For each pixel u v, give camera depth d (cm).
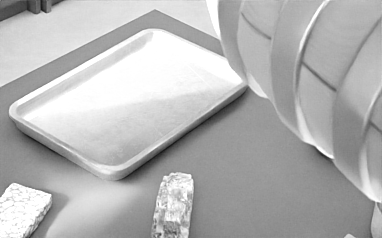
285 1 33.4
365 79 30.6
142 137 102.0
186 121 101.7
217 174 97.8
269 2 34.1
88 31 281.1
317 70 32.4
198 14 292.6
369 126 30.6
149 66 114.2
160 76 112.4
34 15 288.0
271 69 34.5
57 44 274.1
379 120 30.1
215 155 100.5
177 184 90.2
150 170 97.9
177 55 116.3
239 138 103.3
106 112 105.7
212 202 94.1
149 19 124.7
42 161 98.5
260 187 96.4
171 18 125.2
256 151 101.4
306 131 35.0
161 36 117.7
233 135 103.7
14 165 97.8
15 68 262.4
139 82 111.1
